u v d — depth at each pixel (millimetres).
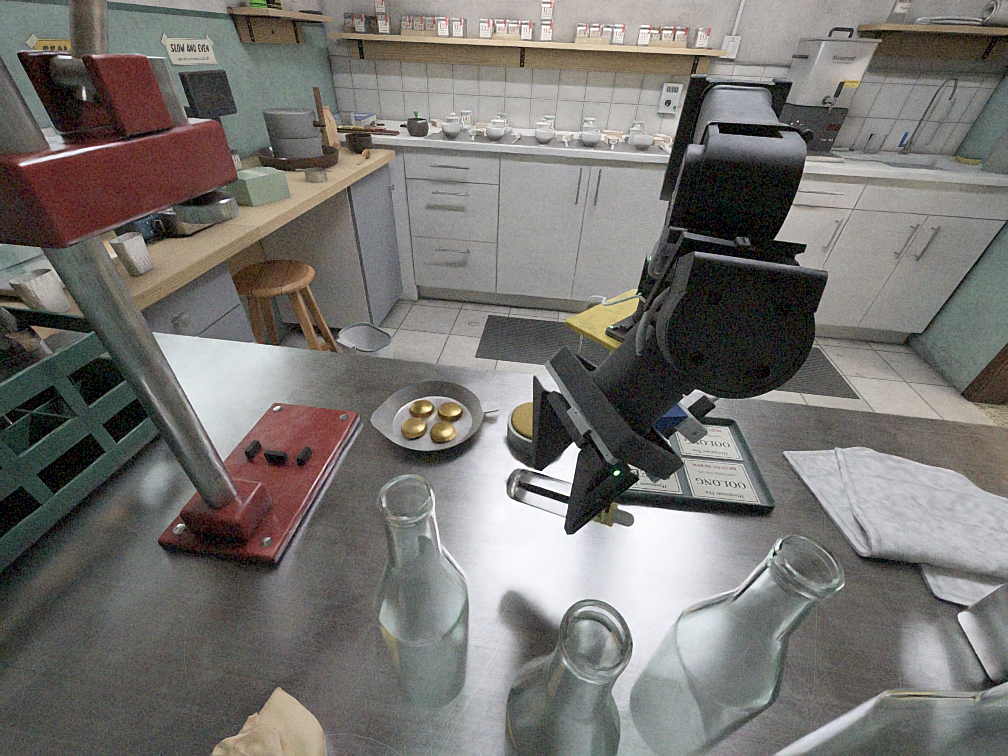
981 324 2083
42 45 1122
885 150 2358
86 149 240
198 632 362
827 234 2139
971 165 2115
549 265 2433
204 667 342
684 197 249
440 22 2162
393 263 2400
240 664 345
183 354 672
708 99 370
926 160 2231
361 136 2071
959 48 2069
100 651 348
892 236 2105
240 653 351
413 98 2510
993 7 1921
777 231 241
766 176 230
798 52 2098
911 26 1917
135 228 1060
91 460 495
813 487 503
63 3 1158
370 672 343
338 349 2069
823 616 391
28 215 221
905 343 2505
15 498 430
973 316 2126
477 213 2309
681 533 453
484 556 425
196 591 388
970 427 604
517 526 453
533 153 2077
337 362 670
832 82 1996
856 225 2097
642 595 400
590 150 2057
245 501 406
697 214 248
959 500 478
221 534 405
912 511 471
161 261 1010
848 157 2106
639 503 482
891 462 522
